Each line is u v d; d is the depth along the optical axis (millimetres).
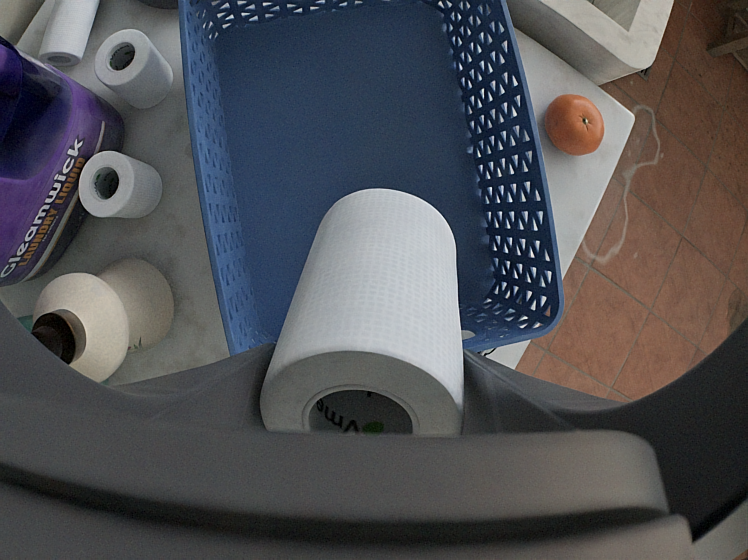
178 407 68
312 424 115
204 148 298
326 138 390
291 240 396
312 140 389
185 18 266
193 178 386
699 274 1401
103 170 314
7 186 225
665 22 389
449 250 150
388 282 117
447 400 105
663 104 1321
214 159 324
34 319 264
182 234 391
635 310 1381
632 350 1394
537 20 407
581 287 1349
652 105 1316
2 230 247
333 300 112
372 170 397
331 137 390
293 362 102
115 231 383
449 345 113
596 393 1394
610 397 1403
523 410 82
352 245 130
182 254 392
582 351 1371
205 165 296
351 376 103
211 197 301
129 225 384
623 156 1321
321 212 396
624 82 1297
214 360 405
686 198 1365
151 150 379
